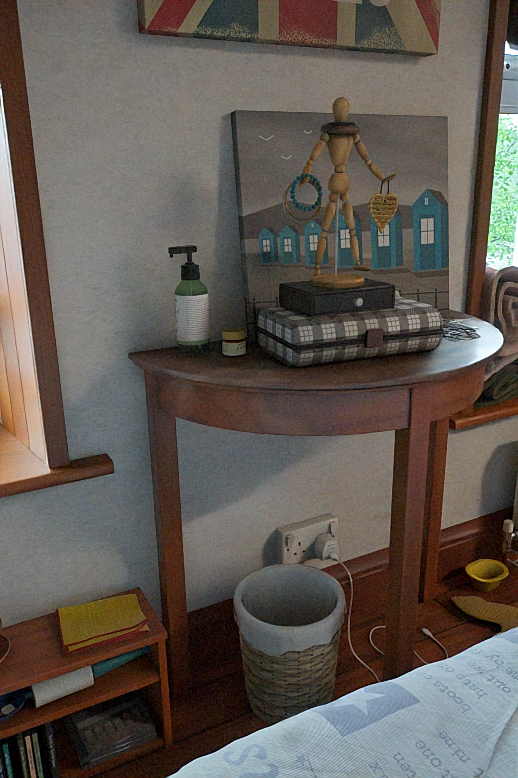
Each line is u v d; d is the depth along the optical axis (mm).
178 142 1143
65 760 1217
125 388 1218
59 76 1029
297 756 574
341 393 1009
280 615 1419
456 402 1133
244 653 1306
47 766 1206
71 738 1236
